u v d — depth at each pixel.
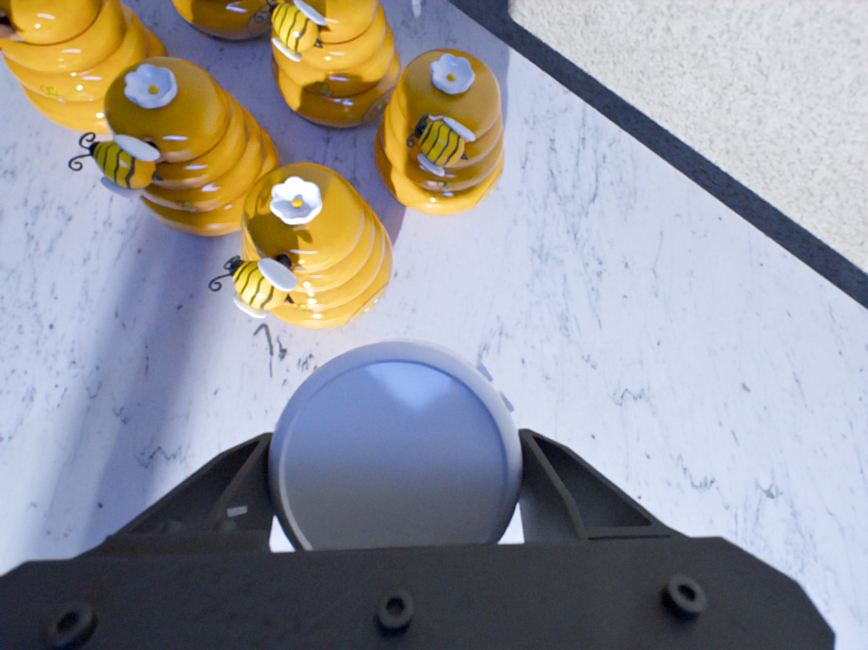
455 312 0.375
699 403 0.377
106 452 0.319
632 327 0.389
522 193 0.412
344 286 0.299
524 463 0.127
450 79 0.297
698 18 0.391
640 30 0.428
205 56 0.414
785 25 0.357
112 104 0.272
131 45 0.332
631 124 0.512
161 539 0.065
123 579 0.057
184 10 0.380
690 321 0.396
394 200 0.396
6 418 0.318
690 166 0.507
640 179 0.430
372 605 0.056
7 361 0.327
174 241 0.365
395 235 0.387
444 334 0.369
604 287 0.396
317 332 0.358
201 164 0.292
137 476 0.317
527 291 0.387
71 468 0.314
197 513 0.111
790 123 0.409
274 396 0.341
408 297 0.374
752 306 0.407
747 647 0.054
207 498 0.112
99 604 0.054
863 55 0.341
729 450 0.369
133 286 0.352
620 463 0.356
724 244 0.421
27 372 0.327
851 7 0.325
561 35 0.483
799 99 0.390
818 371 0.397
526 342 0.375
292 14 0.280
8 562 0.295
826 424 0.384
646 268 0.405
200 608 0.054
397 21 0.449
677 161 0.512
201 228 0.331
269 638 0.052
